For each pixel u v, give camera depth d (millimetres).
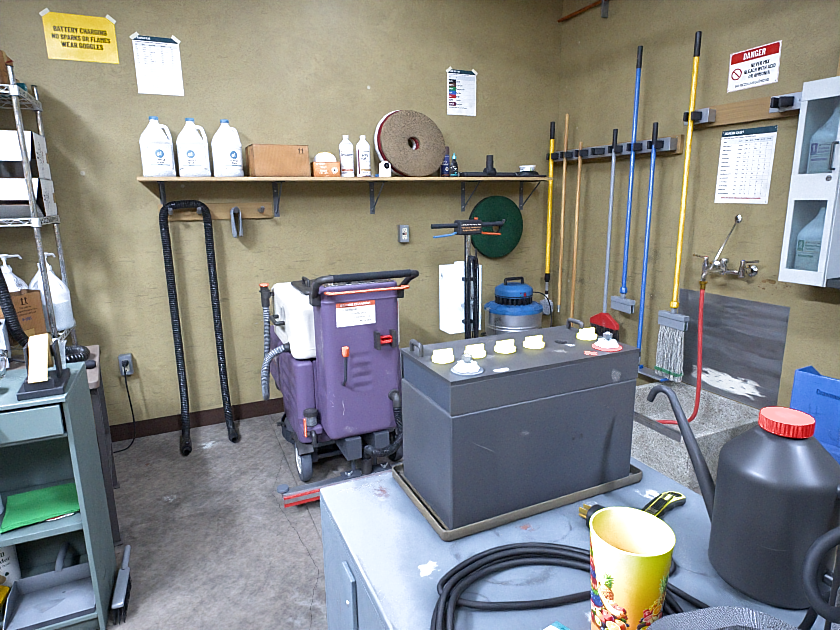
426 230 3561
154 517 2276
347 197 3294
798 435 579
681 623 360
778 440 588
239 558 2009
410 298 3606
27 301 2311
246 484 2528
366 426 2336
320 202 3230
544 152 3838
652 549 557
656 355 3057
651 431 2551
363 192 3331
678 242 2855
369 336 2262
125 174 2778
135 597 1819
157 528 2199
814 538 566
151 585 1875
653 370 3158
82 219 2735
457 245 3681
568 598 603
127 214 2815
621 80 3273
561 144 3832
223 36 2848
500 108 3623
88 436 1735
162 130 2679
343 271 3372
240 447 2904
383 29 3195
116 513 2089
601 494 823
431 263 3623
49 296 2331
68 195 2691
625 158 3301
